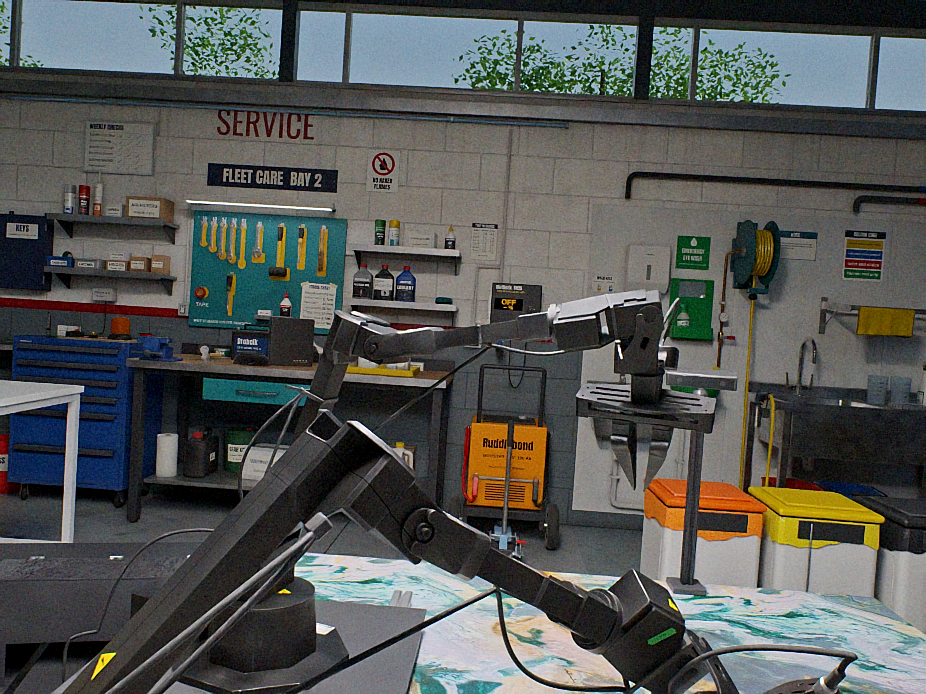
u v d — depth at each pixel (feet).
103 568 5.883
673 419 2.660
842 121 14.355
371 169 14.978
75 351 13.721
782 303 14.658
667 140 14.687
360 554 12.311
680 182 14.699
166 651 1.110
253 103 14.919
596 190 14.783
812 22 14.566
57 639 5.566
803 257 14.602
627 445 2.711
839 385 14.651
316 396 2.874
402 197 14.975
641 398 2.688
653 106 14.681
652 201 14.736
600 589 1.846
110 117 15.218
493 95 14.779
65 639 5.578
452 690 3.079
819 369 14.660
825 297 14.602
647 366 2.586
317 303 15.020
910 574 7.482
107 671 1.249
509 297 14.504
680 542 7.711
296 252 15.013
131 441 13.204
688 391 13.660
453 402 15.046
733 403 14.761
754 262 13.663
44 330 15.417
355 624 3.389
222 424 15.291
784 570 7.625
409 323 15.043
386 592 4.132
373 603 3.961
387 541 1.400
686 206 14.707
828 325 14.627
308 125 15.023
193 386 15.298
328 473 1.370
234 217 15.054
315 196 15.060
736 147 14.626
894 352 14.581
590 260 14.816
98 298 15.140
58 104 15.263
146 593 3.142
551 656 3.458
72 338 14.027
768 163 14.606
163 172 15.198
